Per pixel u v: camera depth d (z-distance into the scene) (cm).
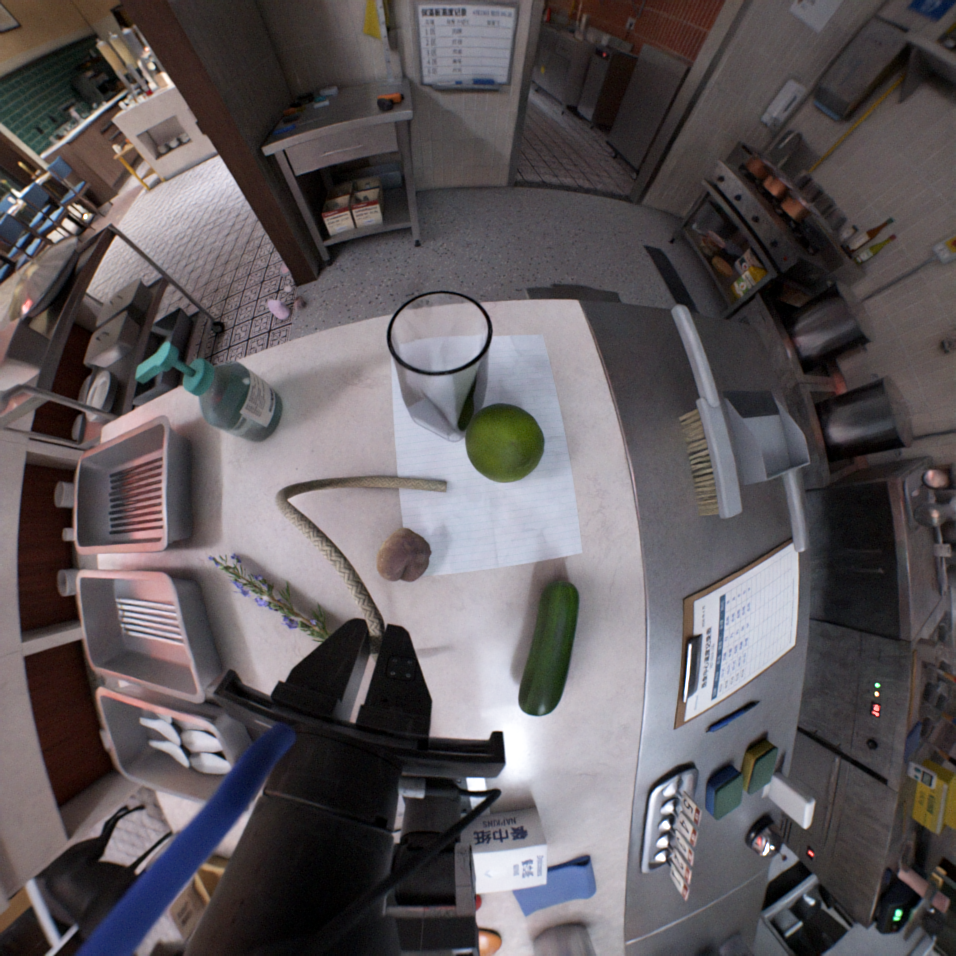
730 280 129.7
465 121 99.1
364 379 33.6
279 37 39.1
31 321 37.6
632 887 20.4
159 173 160.6
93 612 21.6
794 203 62.7
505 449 25.4
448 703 28.4
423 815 18.5
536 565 31.2
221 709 24.6
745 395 35.8
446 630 29.9
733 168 78.9
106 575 21.5
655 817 23.9
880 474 60.8
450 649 29.5
